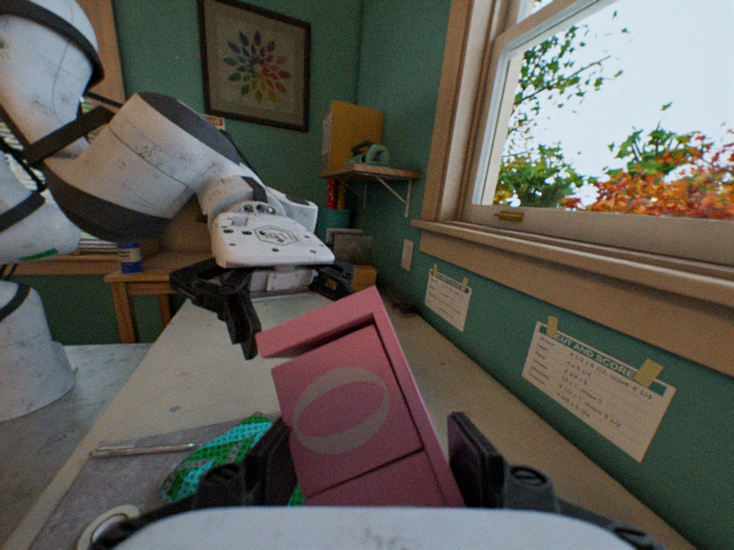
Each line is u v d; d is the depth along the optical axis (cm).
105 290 141.4
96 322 144.1
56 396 53.3
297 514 5.2
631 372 39.0
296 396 11.0
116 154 26.0
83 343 144.8
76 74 32.6
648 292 36.1
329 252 25.7
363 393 10.7
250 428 38.6
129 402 45.2
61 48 30.5
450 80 75.0
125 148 26.0
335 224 151.8
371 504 9.5
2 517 34.8
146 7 117.0
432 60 85.0
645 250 43.0
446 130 77.1
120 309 104.9
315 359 11.4
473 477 8.8
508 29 66.8
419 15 91.9
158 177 27.9
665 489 35.8
